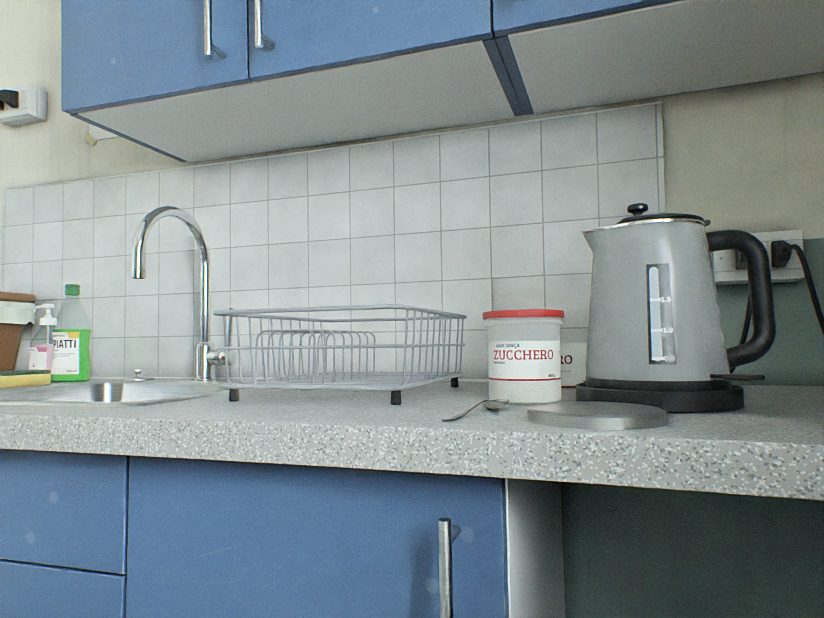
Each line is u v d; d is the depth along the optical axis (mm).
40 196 1539
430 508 567
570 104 1079
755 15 801
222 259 1345
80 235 1489
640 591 1035
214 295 1348
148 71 1026
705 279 656
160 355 1391
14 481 746
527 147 1125
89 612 697
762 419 567
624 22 808
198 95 1020
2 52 1619
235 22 971
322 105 1066
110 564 691
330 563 599
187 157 1352
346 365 1230
